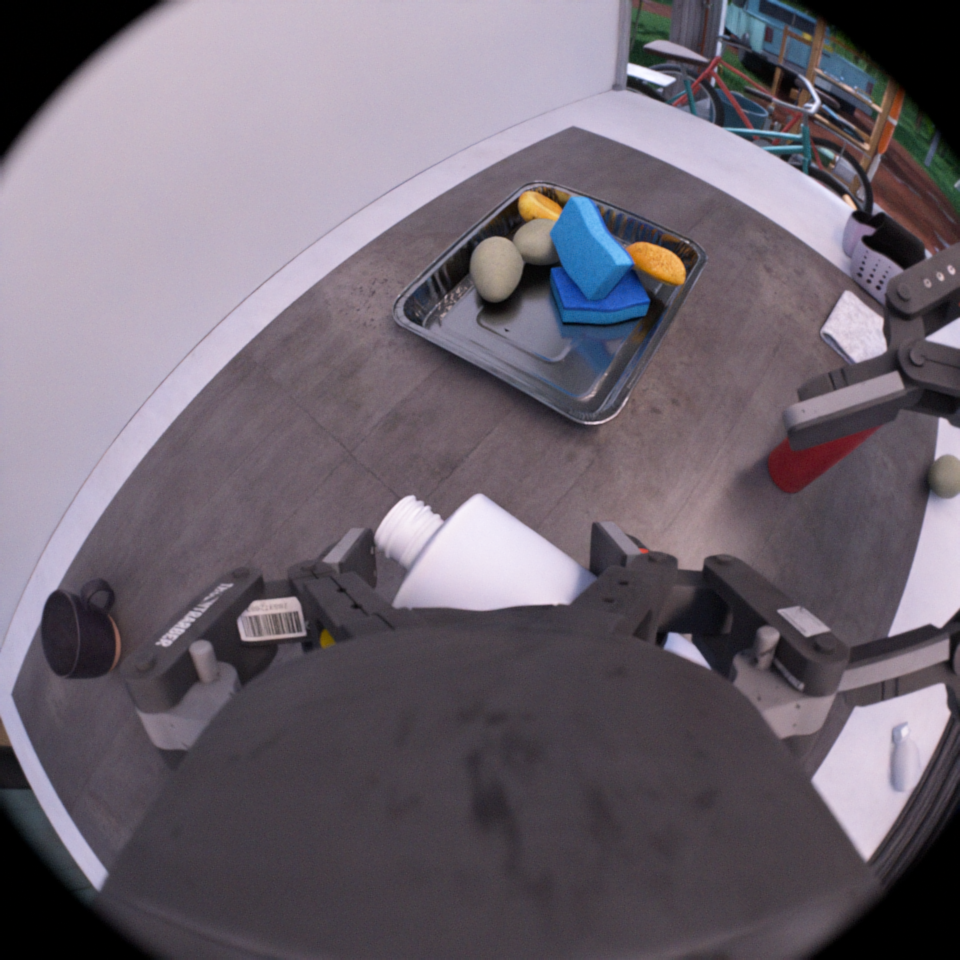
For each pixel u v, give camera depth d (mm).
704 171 600
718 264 507
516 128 668
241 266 503
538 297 496
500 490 418
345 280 533
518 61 539
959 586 320
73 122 165
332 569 115
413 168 602
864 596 345
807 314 473
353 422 455
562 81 645
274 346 504
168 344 483
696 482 406
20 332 270
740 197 571
